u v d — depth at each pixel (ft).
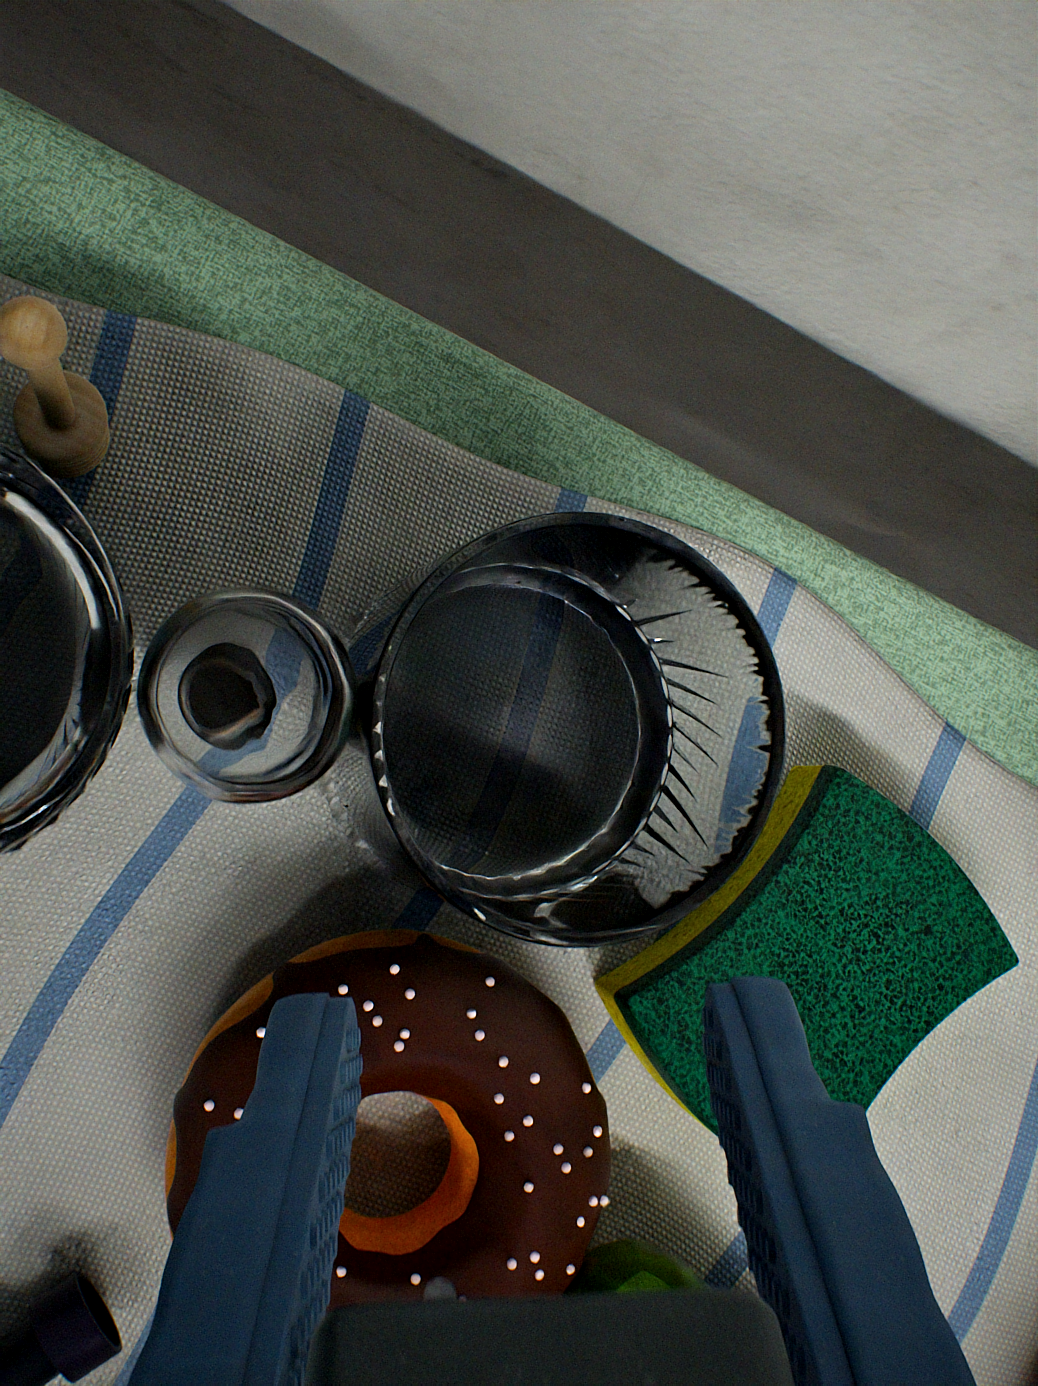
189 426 1.247
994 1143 1.393
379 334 1.287
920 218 1.622
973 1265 1.386
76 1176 1.214
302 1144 0.603
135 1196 1.224
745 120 1.592
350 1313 0.348
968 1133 1.386
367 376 1.284
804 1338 0.493
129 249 1.243
